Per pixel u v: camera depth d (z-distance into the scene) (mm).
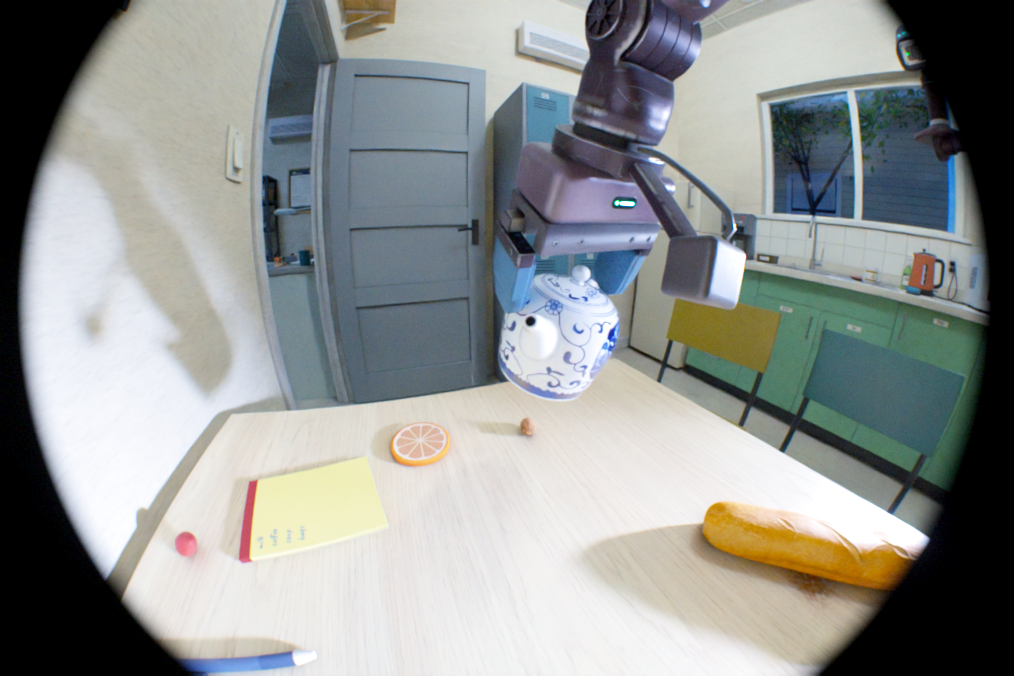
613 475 274
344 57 1197
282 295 1381
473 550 192
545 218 149
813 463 823
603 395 441
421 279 1581
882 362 306
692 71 1873
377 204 1394
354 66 1131
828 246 1195
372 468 278
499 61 1537
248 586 110
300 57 1875
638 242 182
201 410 286
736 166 1772
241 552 132
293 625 96
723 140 1820
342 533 184
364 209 1362
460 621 129
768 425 1190
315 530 180
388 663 91
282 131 2426
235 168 402
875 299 691
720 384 1660
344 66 1109
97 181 105
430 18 1298
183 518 137
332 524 191
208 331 339
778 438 1068
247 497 189
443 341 1715
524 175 159
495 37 1478
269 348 579
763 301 1306
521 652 107
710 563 149
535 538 204
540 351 187
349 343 1480
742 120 1605
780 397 1189
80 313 97
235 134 379
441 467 292
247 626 80
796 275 1082
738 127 1658
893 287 708
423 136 1384
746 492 210
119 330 151
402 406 408
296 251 2924
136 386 166
